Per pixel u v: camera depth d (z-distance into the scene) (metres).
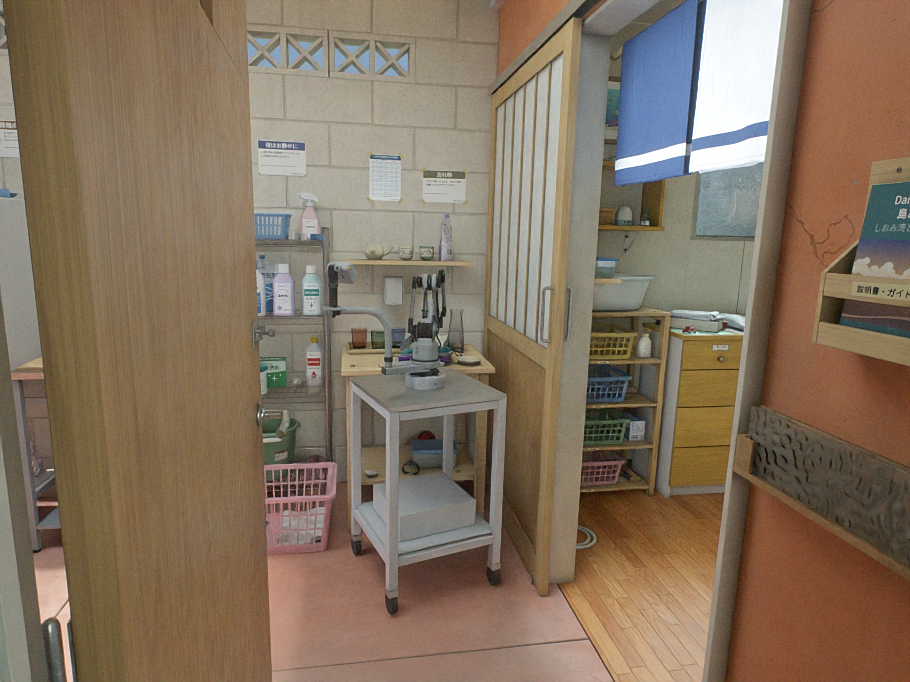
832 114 0.856
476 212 2.897
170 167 0.521
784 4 0.895
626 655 1.830
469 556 2.372
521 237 2.343
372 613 2.003
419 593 2.120
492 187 2.768
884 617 0.779
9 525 0.312
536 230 2.153
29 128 0.321
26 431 2.242
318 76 2.663
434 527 2.103
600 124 1.899
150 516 0.449
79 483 0.362
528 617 2.001
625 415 2.951
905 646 0.750
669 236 3.096
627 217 2.863
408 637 1.888
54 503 2.738
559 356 1.947
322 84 2.667
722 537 1.056
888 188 0.741
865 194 0.802
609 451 3.094
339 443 3.001
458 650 1.836
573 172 1.913
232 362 0.831
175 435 0.524
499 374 2.702
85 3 0.343
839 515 0.792
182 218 0.561
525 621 1.980
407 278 2.901
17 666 0.318
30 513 2.288
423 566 2.293
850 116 0.825
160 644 0.470
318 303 2.627
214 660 0.677
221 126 0.773
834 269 0.796
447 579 2.210
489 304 2.873
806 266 0.908
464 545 2.082
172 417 0.515
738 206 3.209
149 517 0.447
